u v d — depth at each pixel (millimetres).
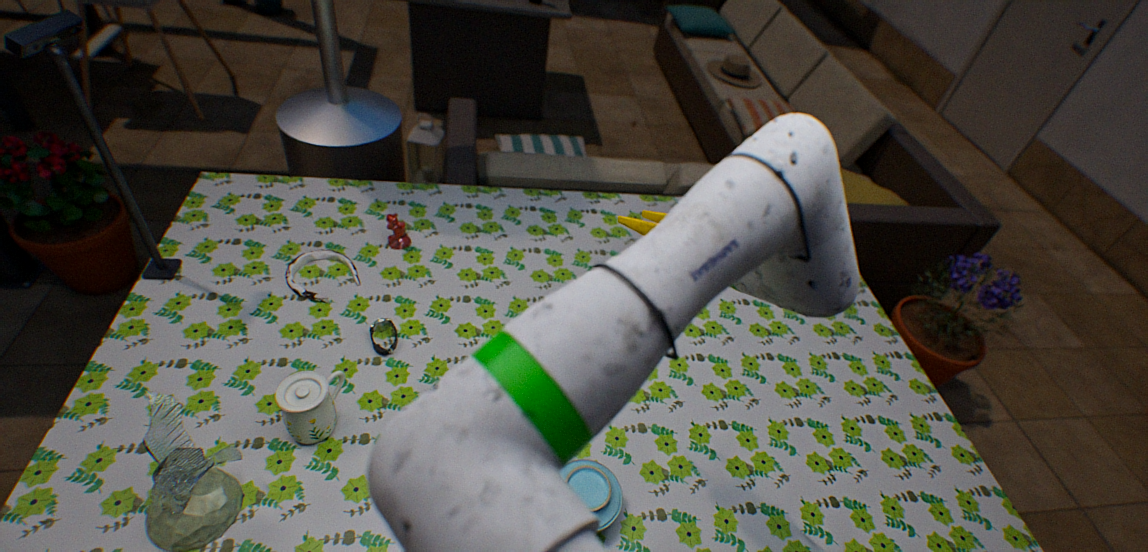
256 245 1416
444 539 385
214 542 934
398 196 1642
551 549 383
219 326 1231
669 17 4428
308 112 1898
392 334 1291
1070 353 2944
